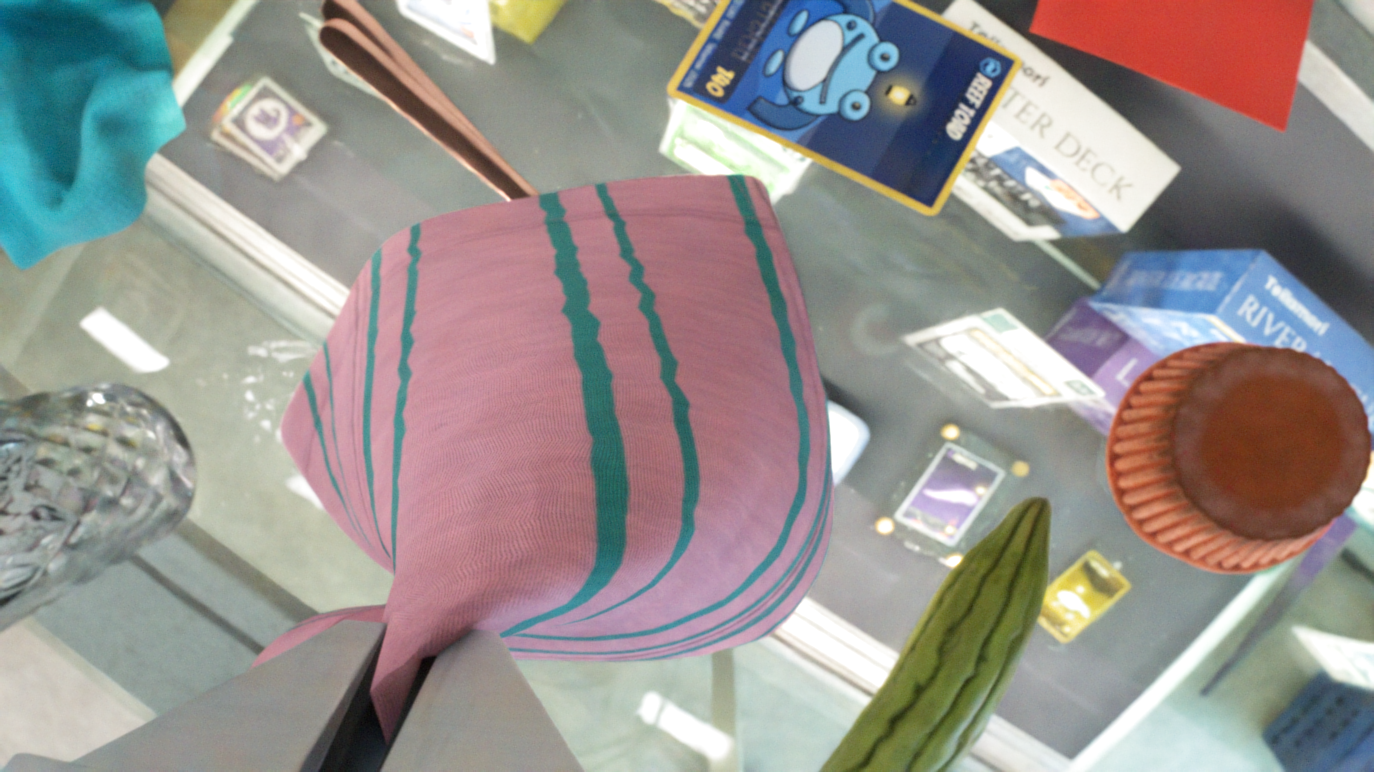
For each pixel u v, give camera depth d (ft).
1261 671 4.109
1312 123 1.043
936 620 0.868
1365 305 1.396
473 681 0.318
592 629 0.517
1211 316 1.295
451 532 0.399
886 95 0.880
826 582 2.809
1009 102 1.265
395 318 0.686
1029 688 2.823
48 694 4.520
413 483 0.466
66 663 4.479
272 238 2.775
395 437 0.535
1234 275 1.303
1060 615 2.773
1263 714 4.140
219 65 2.698
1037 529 0.874
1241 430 0.690
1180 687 4.142
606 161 2.678
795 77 0.883
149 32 0.904
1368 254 1.233
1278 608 1.919
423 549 0.396
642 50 2.628
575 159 2.682
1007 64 0.868
